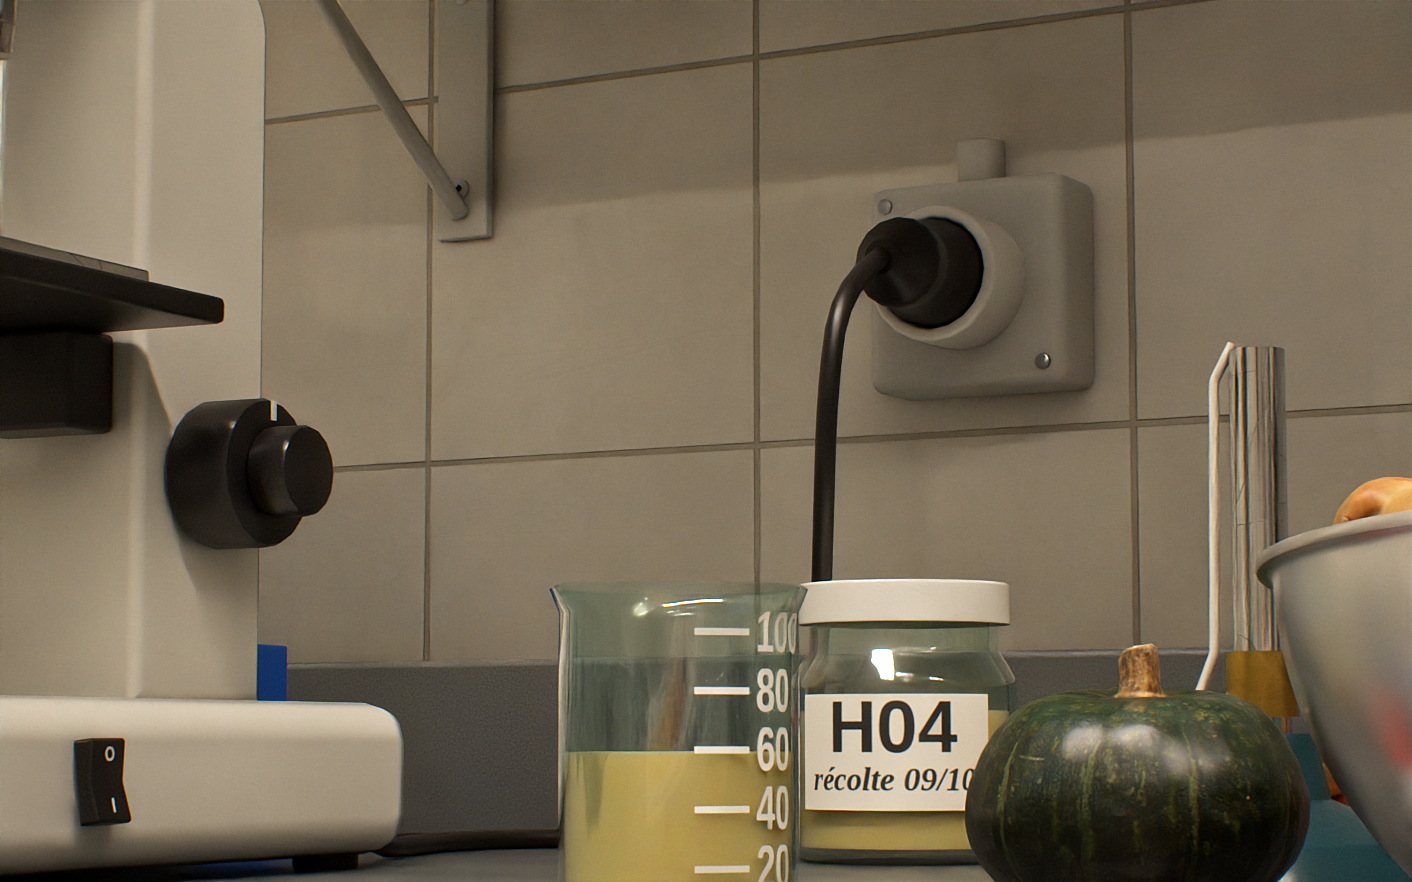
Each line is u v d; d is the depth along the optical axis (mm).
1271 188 1009
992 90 1065
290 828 830
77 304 812
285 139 1226
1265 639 708
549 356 1151
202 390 896
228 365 909
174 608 879
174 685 877
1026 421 1048
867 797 891
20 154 896
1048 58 1055
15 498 885
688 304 1122
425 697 1143
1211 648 720
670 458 1120
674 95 1132
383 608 1181
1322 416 993
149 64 880
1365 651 472
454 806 1133
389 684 1152
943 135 1073
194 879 807
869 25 1092
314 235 1214
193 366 893
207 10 907
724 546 1105
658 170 1133
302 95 1223
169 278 884
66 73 891
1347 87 998
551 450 1147
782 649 597
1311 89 1005
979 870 860
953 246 990
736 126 1117
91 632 869
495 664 1129
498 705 1126
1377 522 463
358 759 862
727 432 1109
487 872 849
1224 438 1010
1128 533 1025
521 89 1168
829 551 953
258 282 926
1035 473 1044
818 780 902
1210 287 1017
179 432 877
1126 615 1023
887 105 1086
